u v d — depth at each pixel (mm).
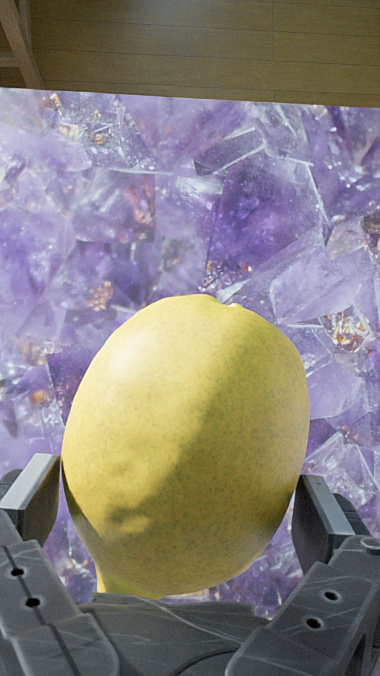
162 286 521
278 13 1364
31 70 1167
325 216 542
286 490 150
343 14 1379
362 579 104
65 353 507
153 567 143
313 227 540
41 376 504
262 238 534
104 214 523
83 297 514
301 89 1351
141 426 139
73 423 158
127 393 143
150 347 148
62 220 518
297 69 1355
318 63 1361
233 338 147
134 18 1329
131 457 139
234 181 537
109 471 141
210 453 135
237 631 95
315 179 545
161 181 531
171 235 527
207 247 529
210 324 150
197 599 498
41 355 505
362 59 1373
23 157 521
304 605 94
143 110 535
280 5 1366
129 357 149
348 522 137
